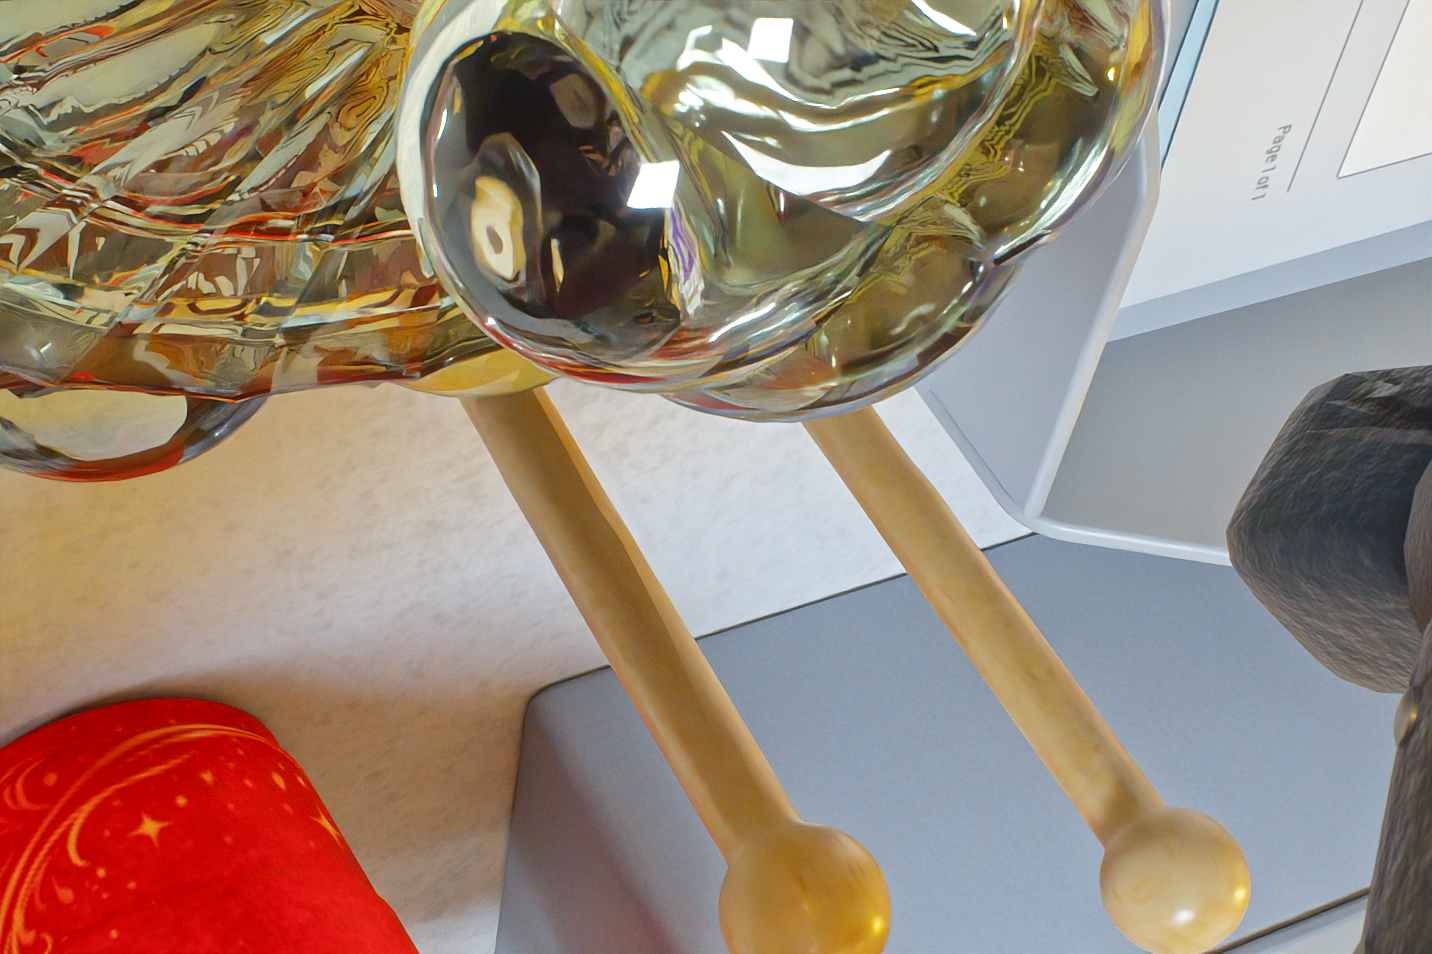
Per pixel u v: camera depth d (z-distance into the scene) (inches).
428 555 11.92
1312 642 5.26
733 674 13.44
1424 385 5.03
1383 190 12.91
